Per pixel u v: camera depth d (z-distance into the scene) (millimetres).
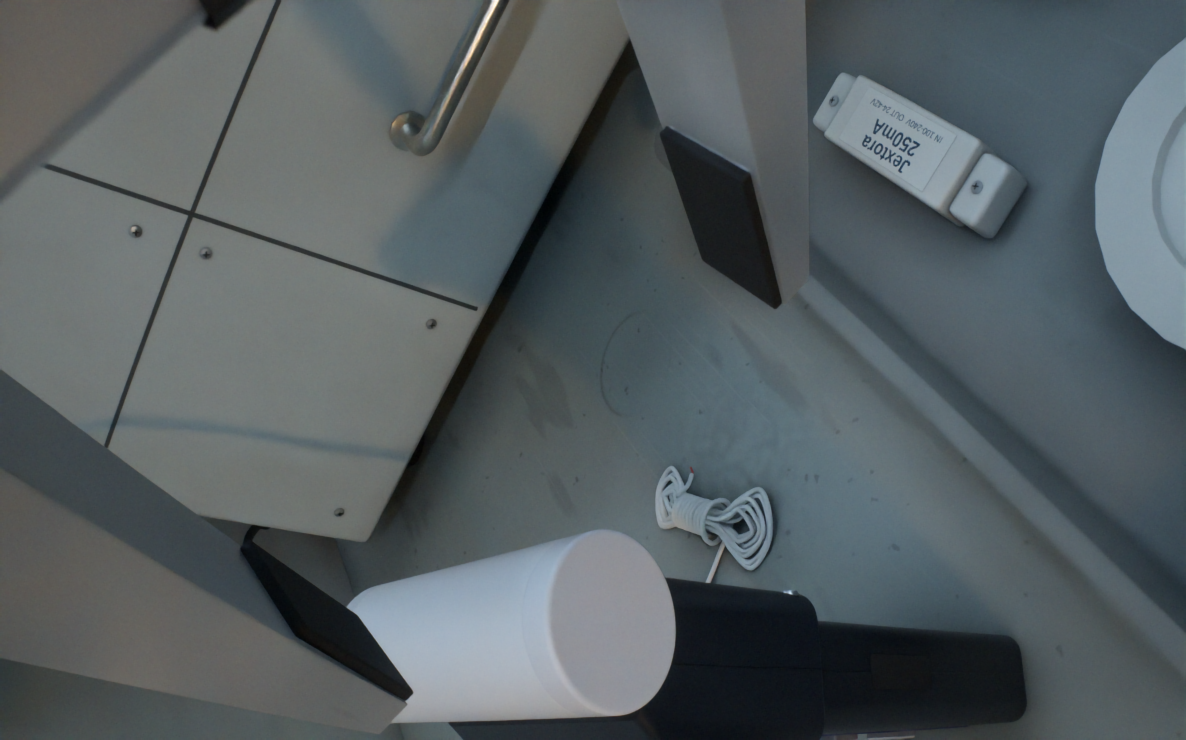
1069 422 335
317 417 606
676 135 148
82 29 52
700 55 127
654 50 136
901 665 277
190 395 557
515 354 634
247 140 494
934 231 398
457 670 203
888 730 274
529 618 184
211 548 121
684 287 520
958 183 371
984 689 306
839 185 445
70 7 51
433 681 211
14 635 90
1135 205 298
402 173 545
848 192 440
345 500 651
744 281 166
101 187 471
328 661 129
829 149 454
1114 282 332
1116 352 326
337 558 802
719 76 127
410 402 633
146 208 488
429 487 683
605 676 186
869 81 414
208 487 596
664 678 196
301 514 640
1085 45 359
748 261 159
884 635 276
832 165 451
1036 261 358
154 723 563
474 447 648
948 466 374
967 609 354
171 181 487
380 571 713
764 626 233
